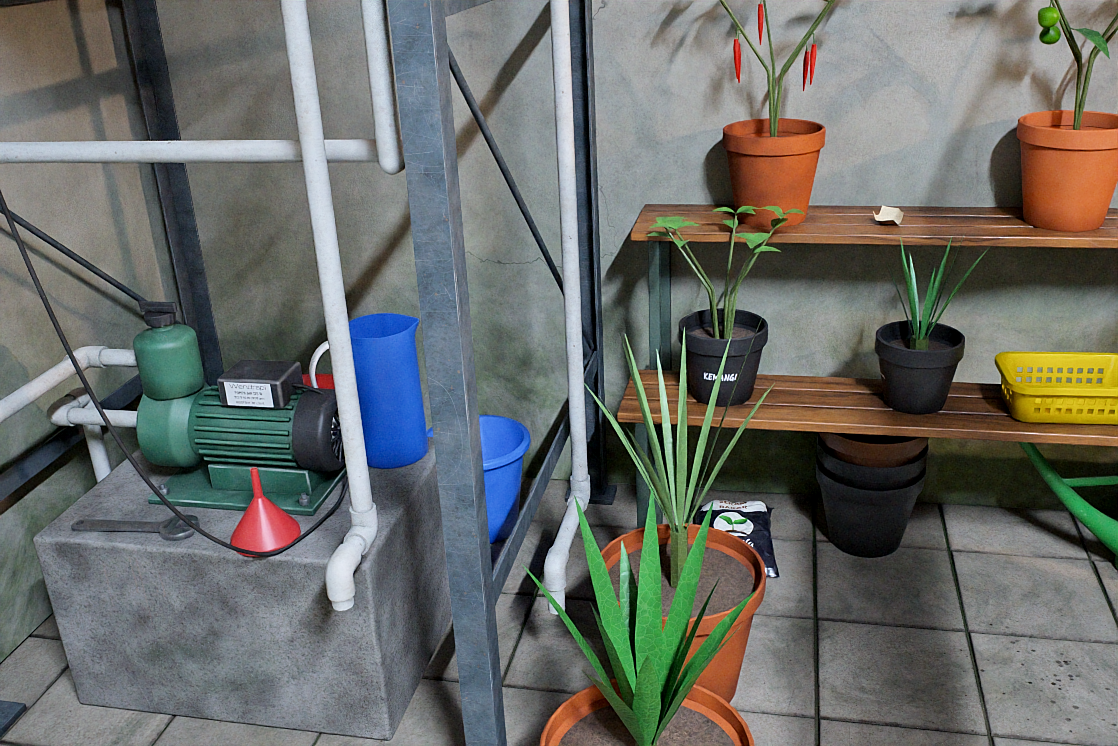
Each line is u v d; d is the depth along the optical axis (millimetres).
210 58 2122
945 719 1617
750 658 1768
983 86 1854
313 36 2061
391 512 1628
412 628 1698
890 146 1926
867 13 1845
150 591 1601
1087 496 2116
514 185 1458
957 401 1796
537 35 1974
